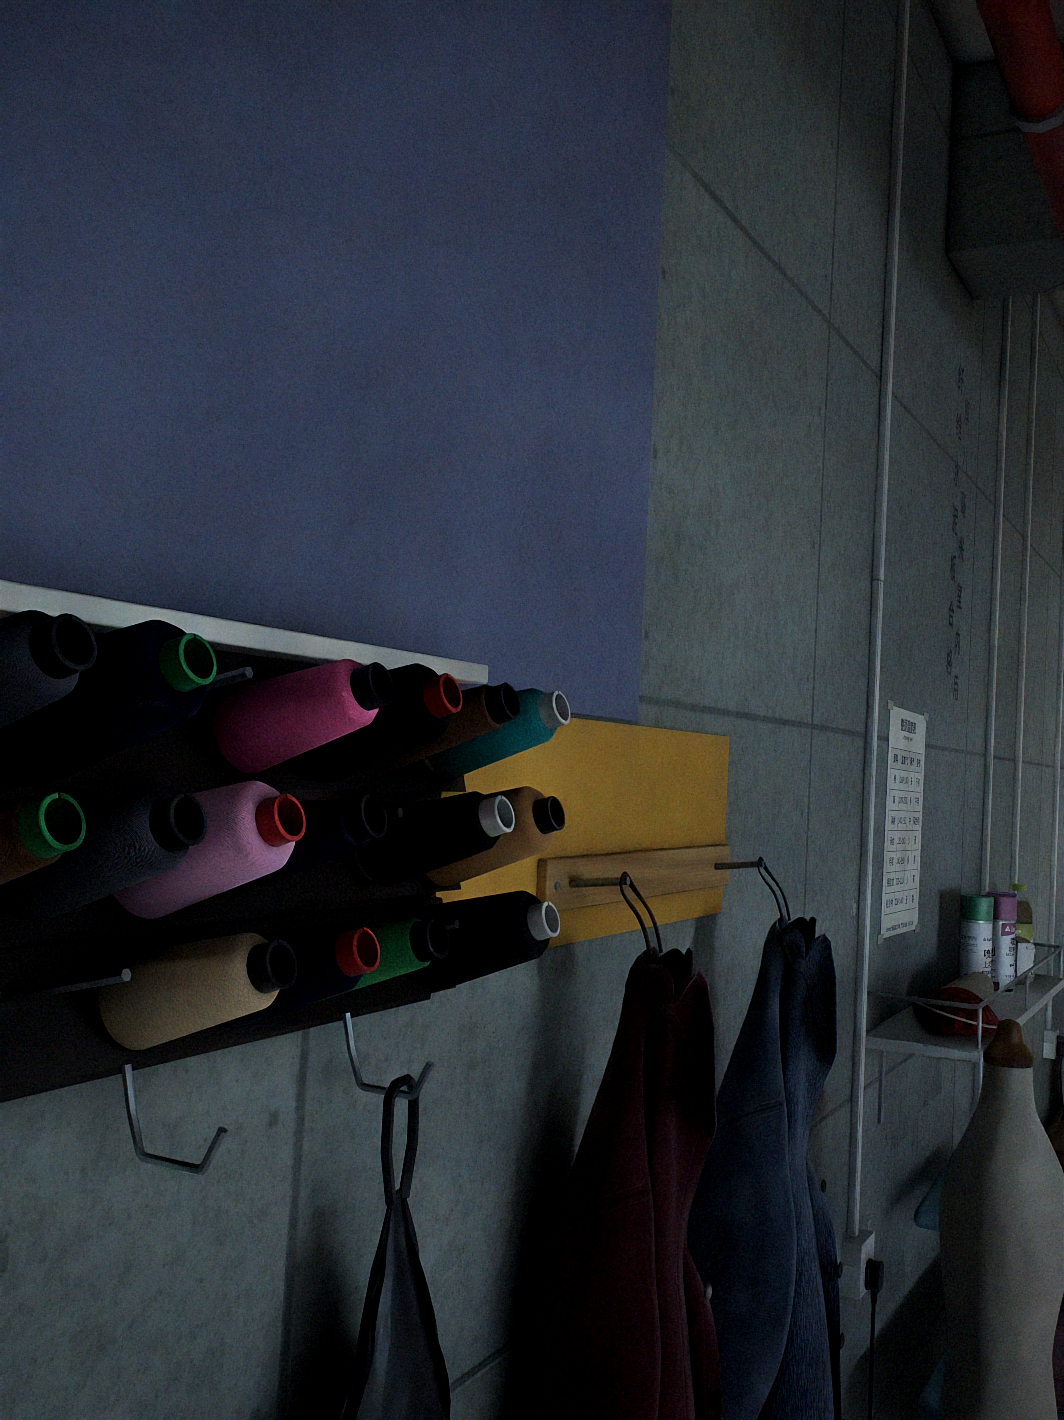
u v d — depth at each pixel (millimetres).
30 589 696
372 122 1020
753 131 1776
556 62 1274
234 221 888
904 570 2581
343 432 997
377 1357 951
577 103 1314
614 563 1417
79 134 773
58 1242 791
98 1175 817
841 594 2205
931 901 2871
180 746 826
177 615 790
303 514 958
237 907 868
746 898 1835
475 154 1151
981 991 2708
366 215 1016
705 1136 1264
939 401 2806
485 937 1014
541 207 1256
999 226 2760
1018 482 3703
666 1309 1228
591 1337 1204
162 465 836
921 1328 2877
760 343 1824
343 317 994
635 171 1436
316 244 964
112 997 759
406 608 1076
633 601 1462
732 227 1718
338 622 998
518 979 1273
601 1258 1212
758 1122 1570
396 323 1054
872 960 2444
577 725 1360
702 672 1670
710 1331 1293
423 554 1096
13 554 739
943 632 2906
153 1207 858
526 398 1240
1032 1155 1816
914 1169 2786
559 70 1280
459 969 1029
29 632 602
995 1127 1837
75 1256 803
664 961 1307
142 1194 850
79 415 777
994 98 2779
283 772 908
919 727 2724
